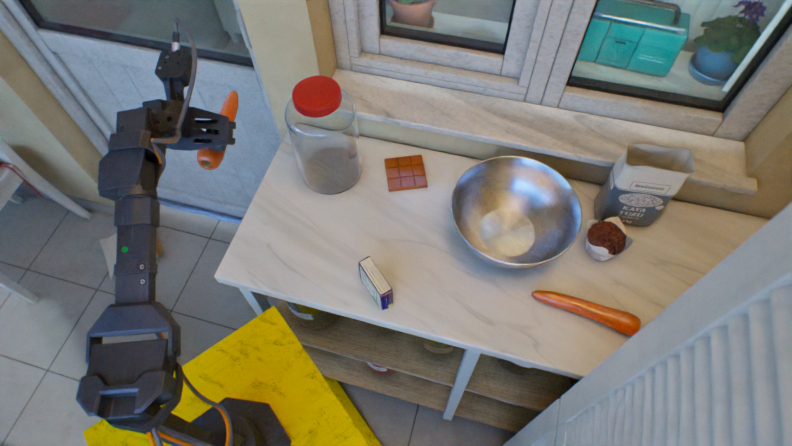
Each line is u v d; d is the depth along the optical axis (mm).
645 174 939
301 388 1001
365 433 1692
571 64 1020
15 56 1536
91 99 1727
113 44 1429
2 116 1720
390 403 1750
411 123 1118
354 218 1123
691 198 1107
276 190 1169
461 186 1062
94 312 1963
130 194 629
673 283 1017
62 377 1838
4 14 1415
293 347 1044
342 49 1161
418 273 1049
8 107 1654
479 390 1305
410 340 1378
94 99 1722
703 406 395
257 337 1057
